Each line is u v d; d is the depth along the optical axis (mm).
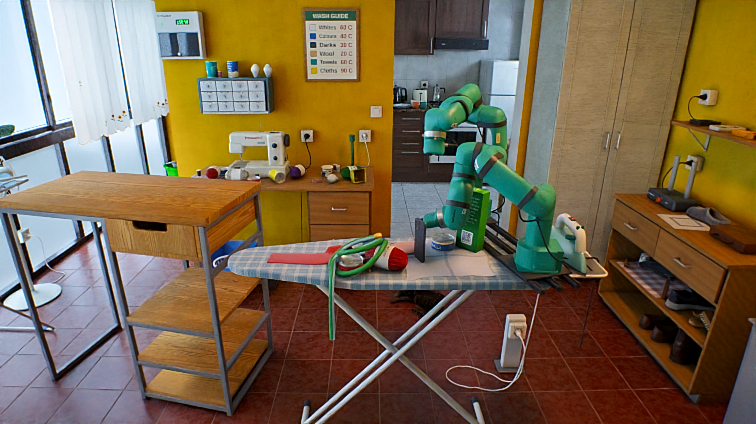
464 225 1657
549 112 2874
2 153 2931
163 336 2185
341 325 2723
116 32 4403
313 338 2600
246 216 2101
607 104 2739
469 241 1658
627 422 2000
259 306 2916
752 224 2185
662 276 2608
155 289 3103
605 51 2630
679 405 2090
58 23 3325
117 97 4111
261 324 2300
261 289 3118
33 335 2581
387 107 3206
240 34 3023
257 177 2880
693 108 2608
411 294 2960
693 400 2106
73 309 2850
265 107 3028
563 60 2659
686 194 2425
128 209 1778
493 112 1659
